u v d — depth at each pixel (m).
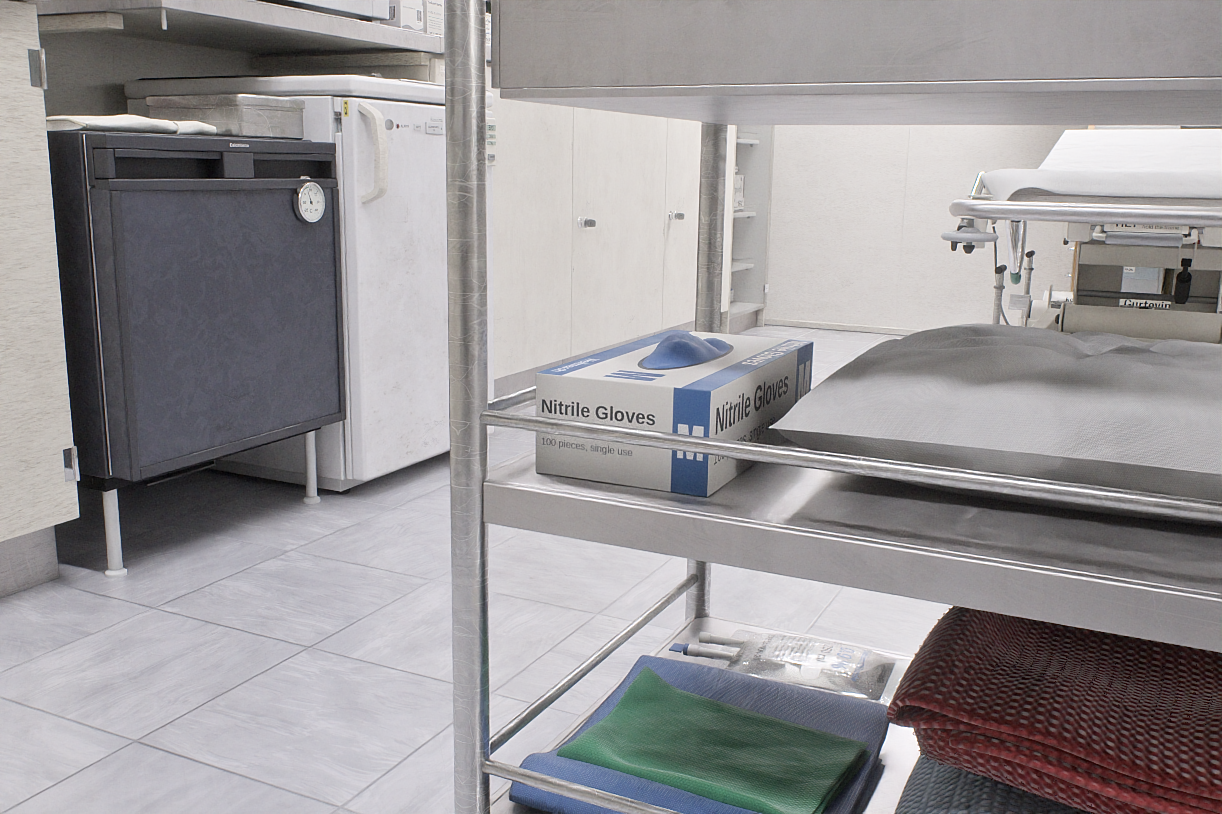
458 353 0.710
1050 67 0.549
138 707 1.415
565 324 3.296
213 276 1.887
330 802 1.213
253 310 1.978
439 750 1.324
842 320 4.858
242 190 1.924
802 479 0.749
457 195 0.690
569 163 3.212
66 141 1.706
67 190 1.724
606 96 0.655
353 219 2.163
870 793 0.825
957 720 0.689
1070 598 0.581
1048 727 0.667
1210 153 3.134
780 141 4.836
